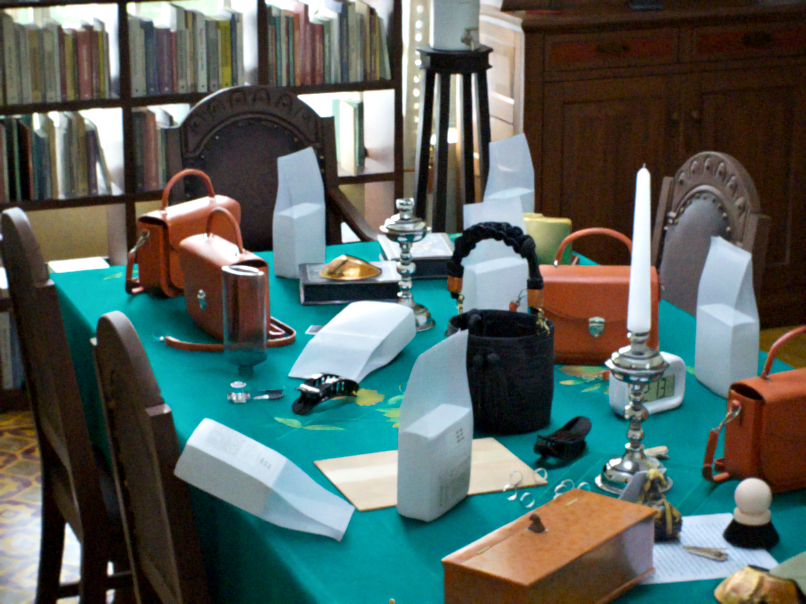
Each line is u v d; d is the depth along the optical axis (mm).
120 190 5550
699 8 5967
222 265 3571
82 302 3915
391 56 5704
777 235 6265
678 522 2757
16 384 5560
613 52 5848
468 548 2509
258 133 4886
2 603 4355
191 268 3688
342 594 2596
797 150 6208
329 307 3884
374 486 2959
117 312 2996
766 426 2878
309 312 3851
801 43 6113
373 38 5666
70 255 6019
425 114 5877
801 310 6352
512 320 3280
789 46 6101
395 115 5736
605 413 3283
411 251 4103
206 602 2921
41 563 3985
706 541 2767
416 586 2624
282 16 5556
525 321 3268
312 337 3693
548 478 3001
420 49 5776
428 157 5924
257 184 4893
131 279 3899
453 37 5722
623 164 6003
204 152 4854
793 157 6213
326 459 3079
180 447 3150
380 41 5698
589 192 5987
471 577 2459
